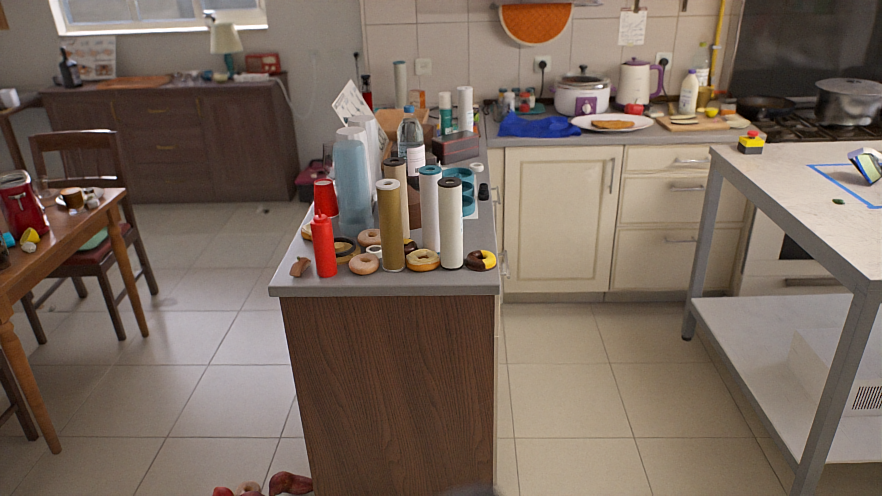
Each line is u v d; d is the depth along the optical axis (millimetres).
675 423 2403
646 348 2828
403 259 1705
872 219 1849
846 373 1696
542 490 2142
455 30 3075
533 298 3179
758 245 2847
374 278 1675
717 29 2996
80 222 2439
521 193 2834
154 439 2417
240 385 2691
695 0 2973
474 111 2931
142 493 2183
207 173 4374
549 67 3131
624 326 2986
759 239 2833
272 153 4298
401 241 1676
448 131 2598
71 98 4157
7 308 2085
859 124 2726
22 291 2186
